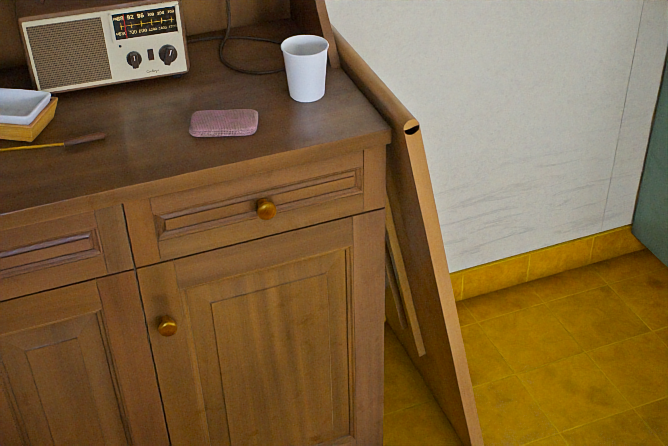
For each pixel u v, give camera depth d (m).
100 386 1.608
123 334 1.552
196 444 1.769
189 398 1.693
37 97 1.509
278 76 1.636
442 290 1.689
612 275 2.561
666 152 2.350
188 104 1.563
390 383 2.256
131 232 1.443
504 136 2.234
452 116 2.141
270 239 1.551
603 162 2.408
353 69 1.610
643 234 2.528
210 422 1.762
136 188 1.378
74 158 1.436
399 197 1.674
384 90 1.521
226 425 1.775
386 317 2.400
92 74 1.574
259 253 1.560
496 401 2.202
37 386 1.550
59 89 1.573
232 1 1.769
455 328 1.762
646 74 2.287
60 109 1.560
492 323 2.418
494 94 2.149
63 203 1.348
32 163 1.427
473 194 2.305
